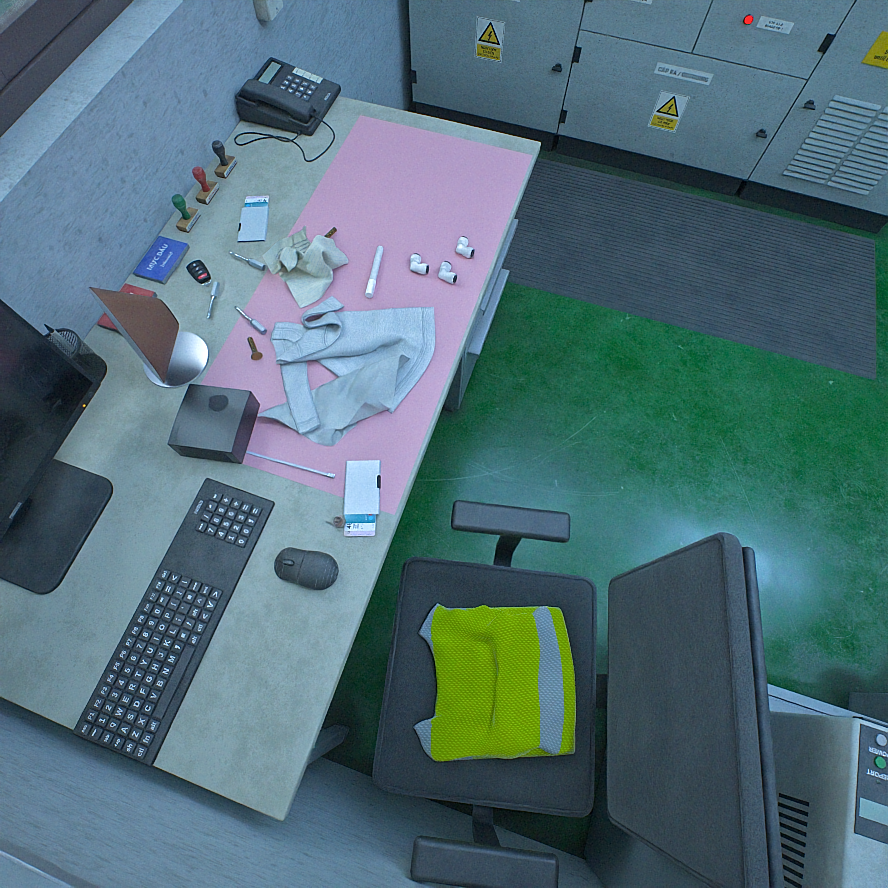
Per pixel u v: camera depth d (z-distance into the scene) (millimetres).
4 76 918
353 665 1571
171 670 858
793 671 1563
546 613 1143
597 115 2181
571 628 1170
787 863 708
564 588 1209
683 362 1977
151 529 965
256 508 966
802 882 671
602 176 2339
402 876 840
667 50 1891
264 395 1072
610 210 2262
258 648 887
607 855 1222
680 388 1934
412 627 1174
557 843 1398
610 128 2211
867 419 1887
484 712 1087
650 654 880
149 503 984
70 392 913
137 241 1192
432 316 1140
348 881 750
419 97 2367
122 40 1049
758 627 705
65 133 949
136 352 1053
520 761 1069
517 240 2195
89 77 1003
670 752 776
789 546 1709
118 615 907
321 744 1167
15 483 859
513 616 1136
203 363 1094
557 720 1062
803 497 1773
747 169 2168
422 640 1164
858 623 1615
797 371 1963
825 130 1940
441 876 830
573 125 2252
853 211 2180
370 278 1165
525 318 2051
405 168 1320
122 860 584
